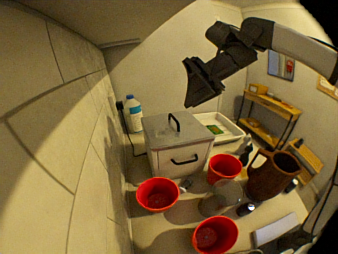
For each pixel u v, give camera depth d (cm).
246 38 11.1
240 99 183.6
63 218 7.6
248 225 18.4
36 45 7.7
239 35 11.8
